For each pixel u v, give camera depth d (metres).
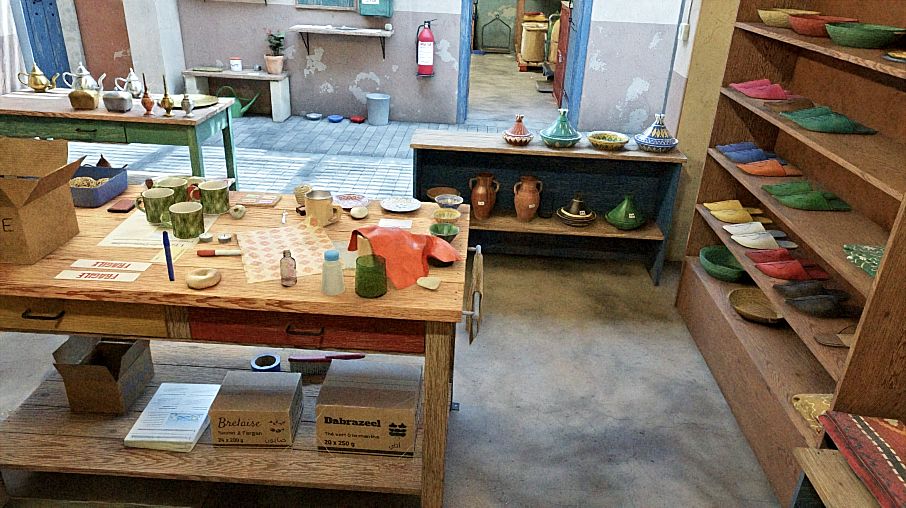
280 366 2.426
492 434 2.465
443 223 2.023
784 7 2.799
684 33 3.500
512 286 3.557
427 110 6.731
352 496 2.160
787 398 2.257
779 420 2.254
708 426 2.565
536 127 6.809
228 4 6.388
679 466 2.356
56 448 2.028
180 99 3.811
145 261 1.796
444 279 1.777
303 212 2.140
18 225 1.701
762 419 2.381
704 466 2.363
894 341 1.812
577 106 6.662
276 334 1.724
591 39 6.369
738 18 2.825
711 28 3.390
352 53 6.527
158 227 2.006
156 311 1.711
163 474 1.954
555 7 11.574
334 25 6.424
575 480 2.270
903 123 2.145
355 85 6.658
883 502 1.614
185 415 2.134
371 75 6.609
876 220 2.254
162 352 2.511
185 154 5.435
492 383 2.754
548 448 2.409
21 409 2.184
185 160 5.290
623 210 3.553
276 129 6.278
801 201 2.339
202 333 1.733
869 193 2.303
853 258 1.933
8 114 3.473
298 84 6.680
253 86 6.710
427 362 1.732
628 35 6.339
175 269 1.762
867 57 1.893
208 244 1.913
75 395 2.160
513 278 3.645
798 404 2.199
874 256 1.881
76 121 3.467
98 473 1.963
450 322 1.678
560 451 2.398
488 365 2.871
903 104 2.152
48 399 2.235
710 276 3.096
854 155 1.982
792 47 2.864
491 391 2.704
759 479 2.317
